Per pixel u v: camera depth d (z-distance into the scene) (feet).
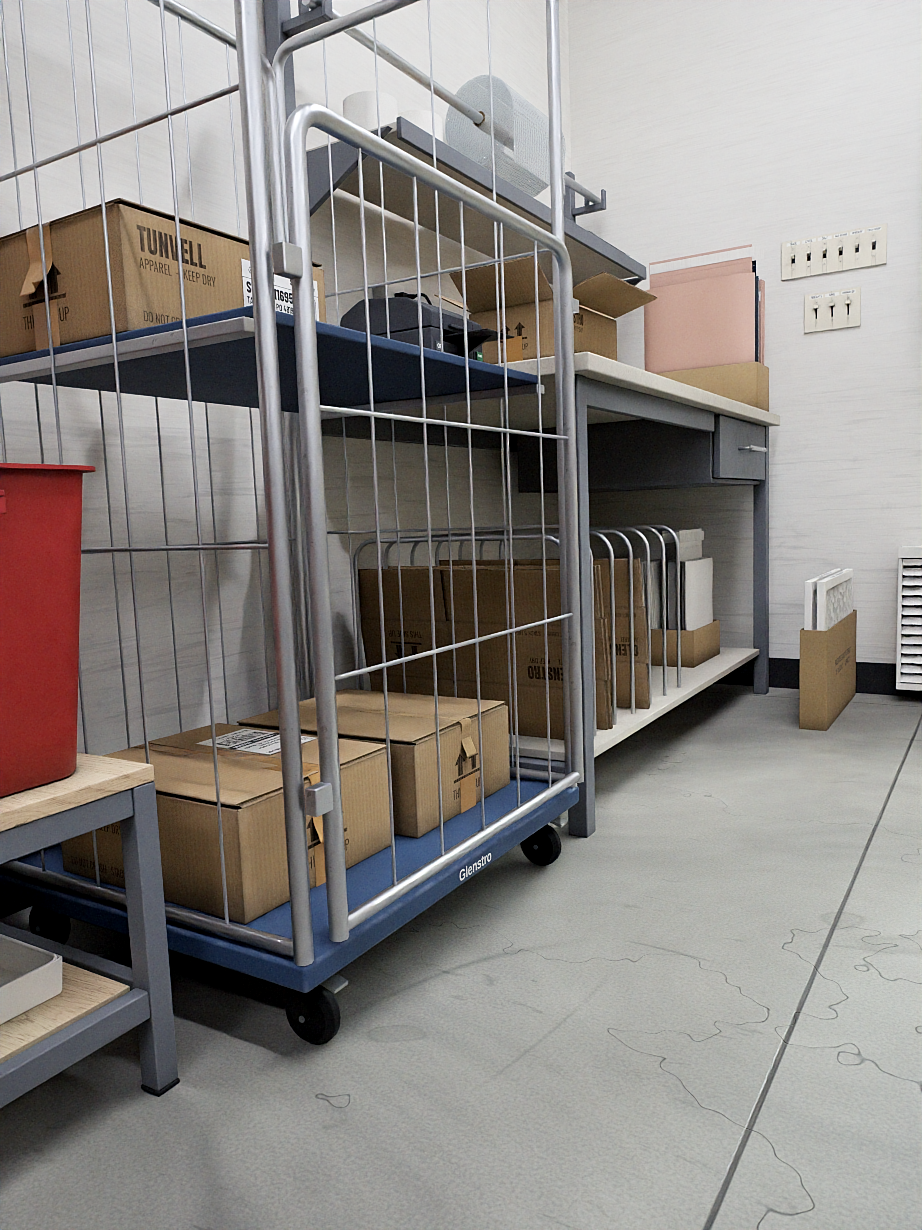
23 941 3.544
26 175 4.691
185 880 3.681
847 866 4.936
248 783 3.740
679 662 7.536
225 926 3.387
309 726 4.727
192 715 5.749
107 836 3.932
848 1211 2.541
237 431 6.011
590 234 8.302
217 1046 3.461
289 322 3.199
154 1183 2.752
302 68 6.449
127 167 5.217
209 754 4.224
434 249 7.960
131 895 3.112
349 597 7.078
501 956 4.080
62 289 3.561
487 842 4.309
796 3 8.906
